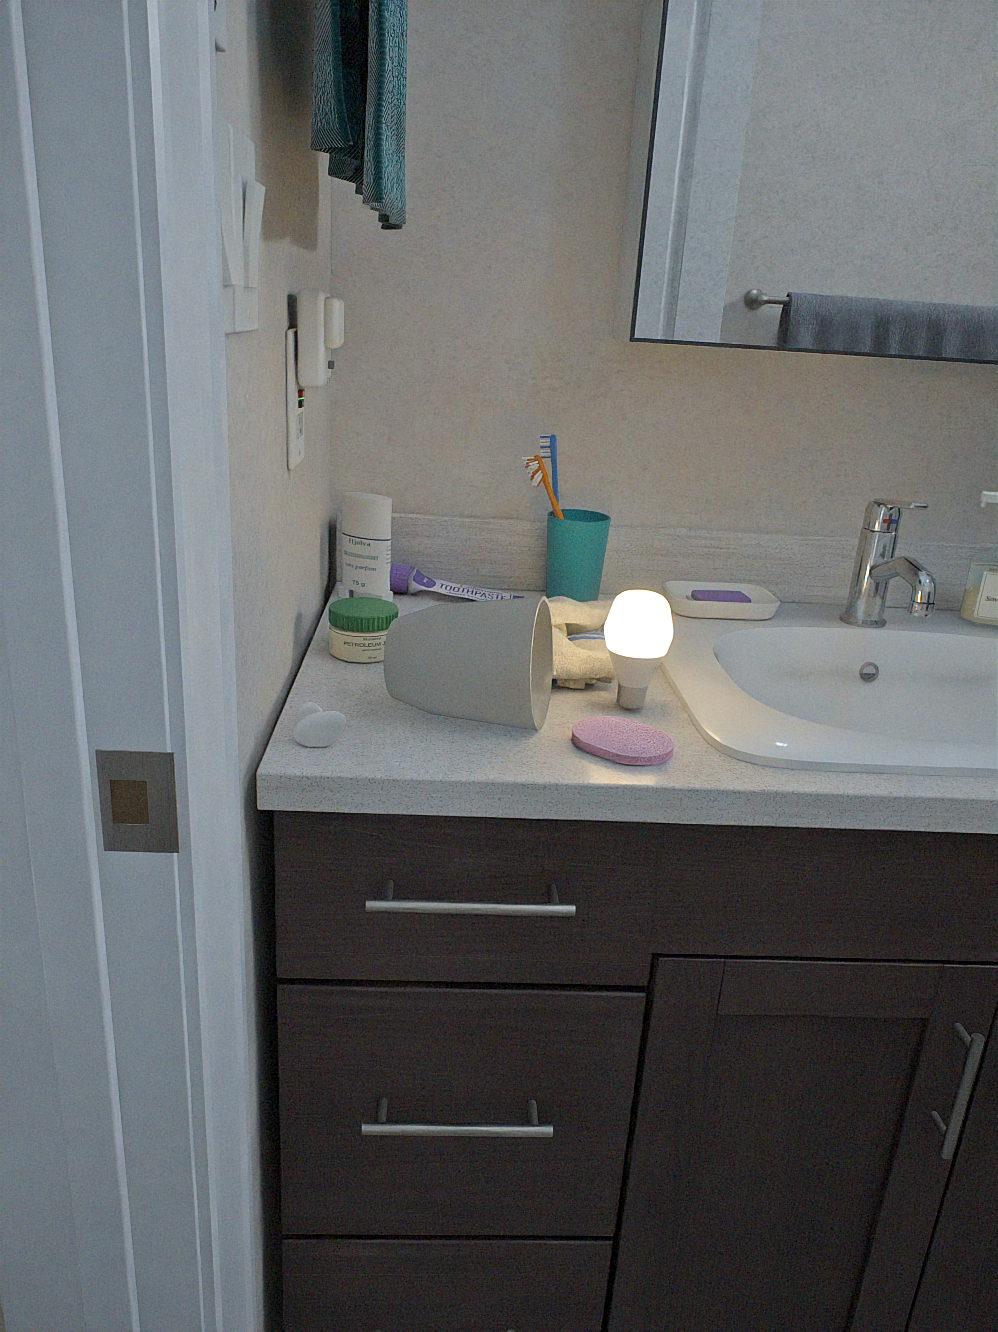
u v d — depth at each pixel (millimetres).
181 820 533
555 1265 922
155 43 411
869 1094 875
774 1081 865
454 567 1207
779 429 1194
